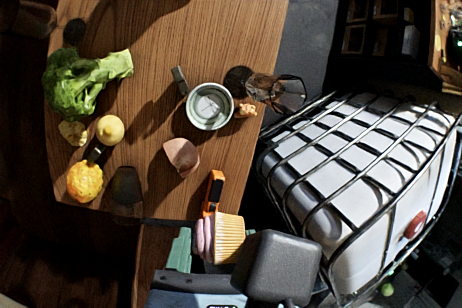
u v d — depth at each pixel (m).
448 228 3.070
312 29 1.512
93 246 1.602
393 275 1.458
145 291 1.028
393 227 0.754
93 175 0.332
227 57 0.407
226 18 0.379
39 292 0.841
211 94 0.414
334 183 0.888
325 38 1.566
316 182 0.952
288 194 0.990
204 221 0.208
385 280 1.393
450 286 1.492
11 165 1.103
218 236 0.188
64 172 0.376
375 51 1.235
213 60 0.401
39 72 1.021
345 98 1.508
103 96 0.360
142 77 0.373
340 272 0.800
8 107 0.973
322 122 1.381
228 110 0.427
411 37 0.889
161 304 0.088
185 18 0.358
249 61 0.421
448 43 0.721
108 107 0.370
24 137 1.105
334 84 1.732
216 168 0.480
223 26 0.383
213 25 0.377
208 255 0.187
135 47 0.350
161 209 0.477
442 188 0.916
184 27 0.364
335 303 1.606
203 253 0.191
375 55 1.235
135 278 1.100
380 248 0.795
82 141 0.366
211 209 0.451
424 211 0.858
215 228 0.192
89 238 1.563
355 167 0.869
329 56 1.616
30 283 0.851
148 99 0.391
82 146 0.375
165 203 0.475
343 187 0.801
